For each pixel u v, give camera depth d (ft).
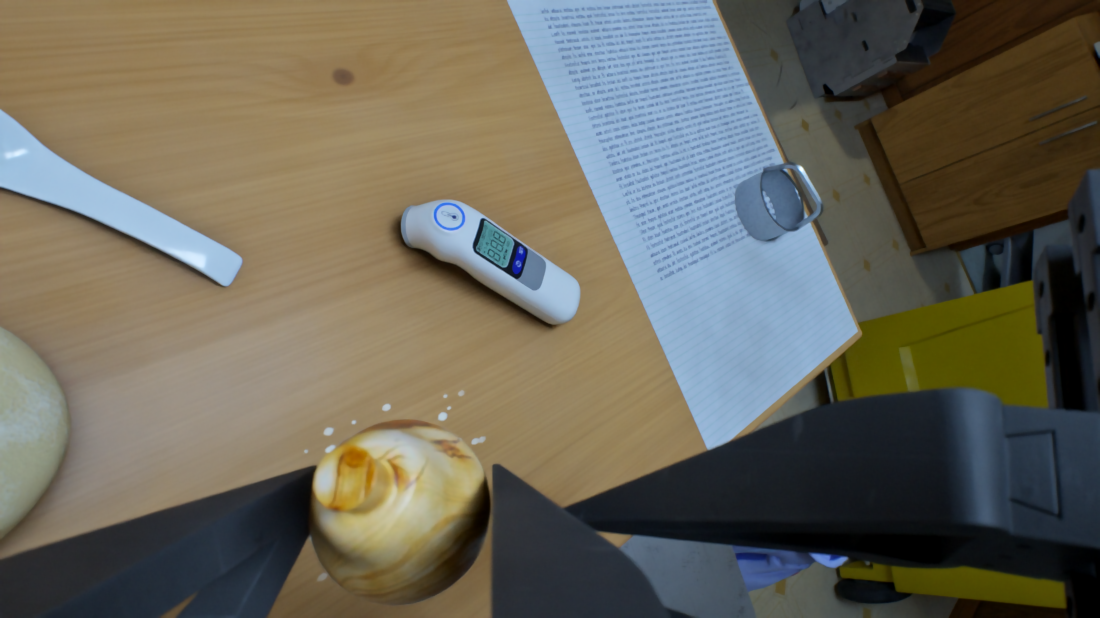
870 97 9.874
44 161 1.037
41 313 1.000
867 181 9.124
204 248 1.130
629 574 0.263
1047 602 4.985
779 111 8.194
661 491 0.389
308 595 1.118
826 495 0.327
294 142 1.305
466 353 1.414
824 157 8.575
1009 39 8.836
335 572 0.398
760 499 0.348
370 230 1.354
